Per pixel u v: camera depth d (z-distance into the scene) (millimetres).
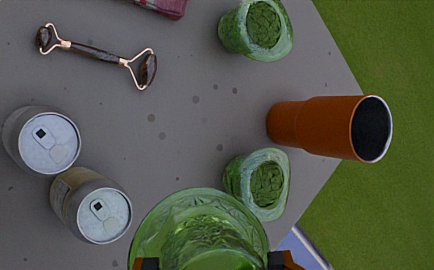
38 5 449
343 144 499
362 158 526
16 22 438
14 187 451
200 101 570
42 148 354
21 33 442
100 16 488
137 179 530
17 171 452
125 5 503
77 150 369
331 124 509
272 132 622
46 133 353
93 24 484
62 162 364
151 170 539
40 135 351
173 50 542
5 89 438
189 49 555
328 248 1929
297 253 1510
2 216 446
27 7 443
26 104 452
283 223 668
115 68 503
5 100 439
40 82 458
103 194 387
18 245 457
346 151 503
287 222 673
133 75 505
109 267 518
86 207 379
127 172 522
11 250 454
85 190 382
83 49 466
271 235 657
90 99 490
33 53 451
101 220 386
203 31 564
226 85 590
